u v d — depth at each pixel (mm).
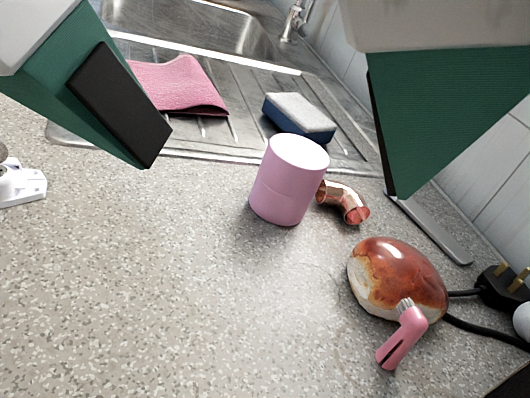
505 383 273
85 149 406
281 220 402
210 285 321
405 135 58
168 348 269
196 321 292
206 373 264
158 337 273
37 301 265
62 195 347
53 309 265
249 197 423
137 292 295
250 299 322
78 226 326
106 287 290
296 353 297
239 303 316
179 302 300
